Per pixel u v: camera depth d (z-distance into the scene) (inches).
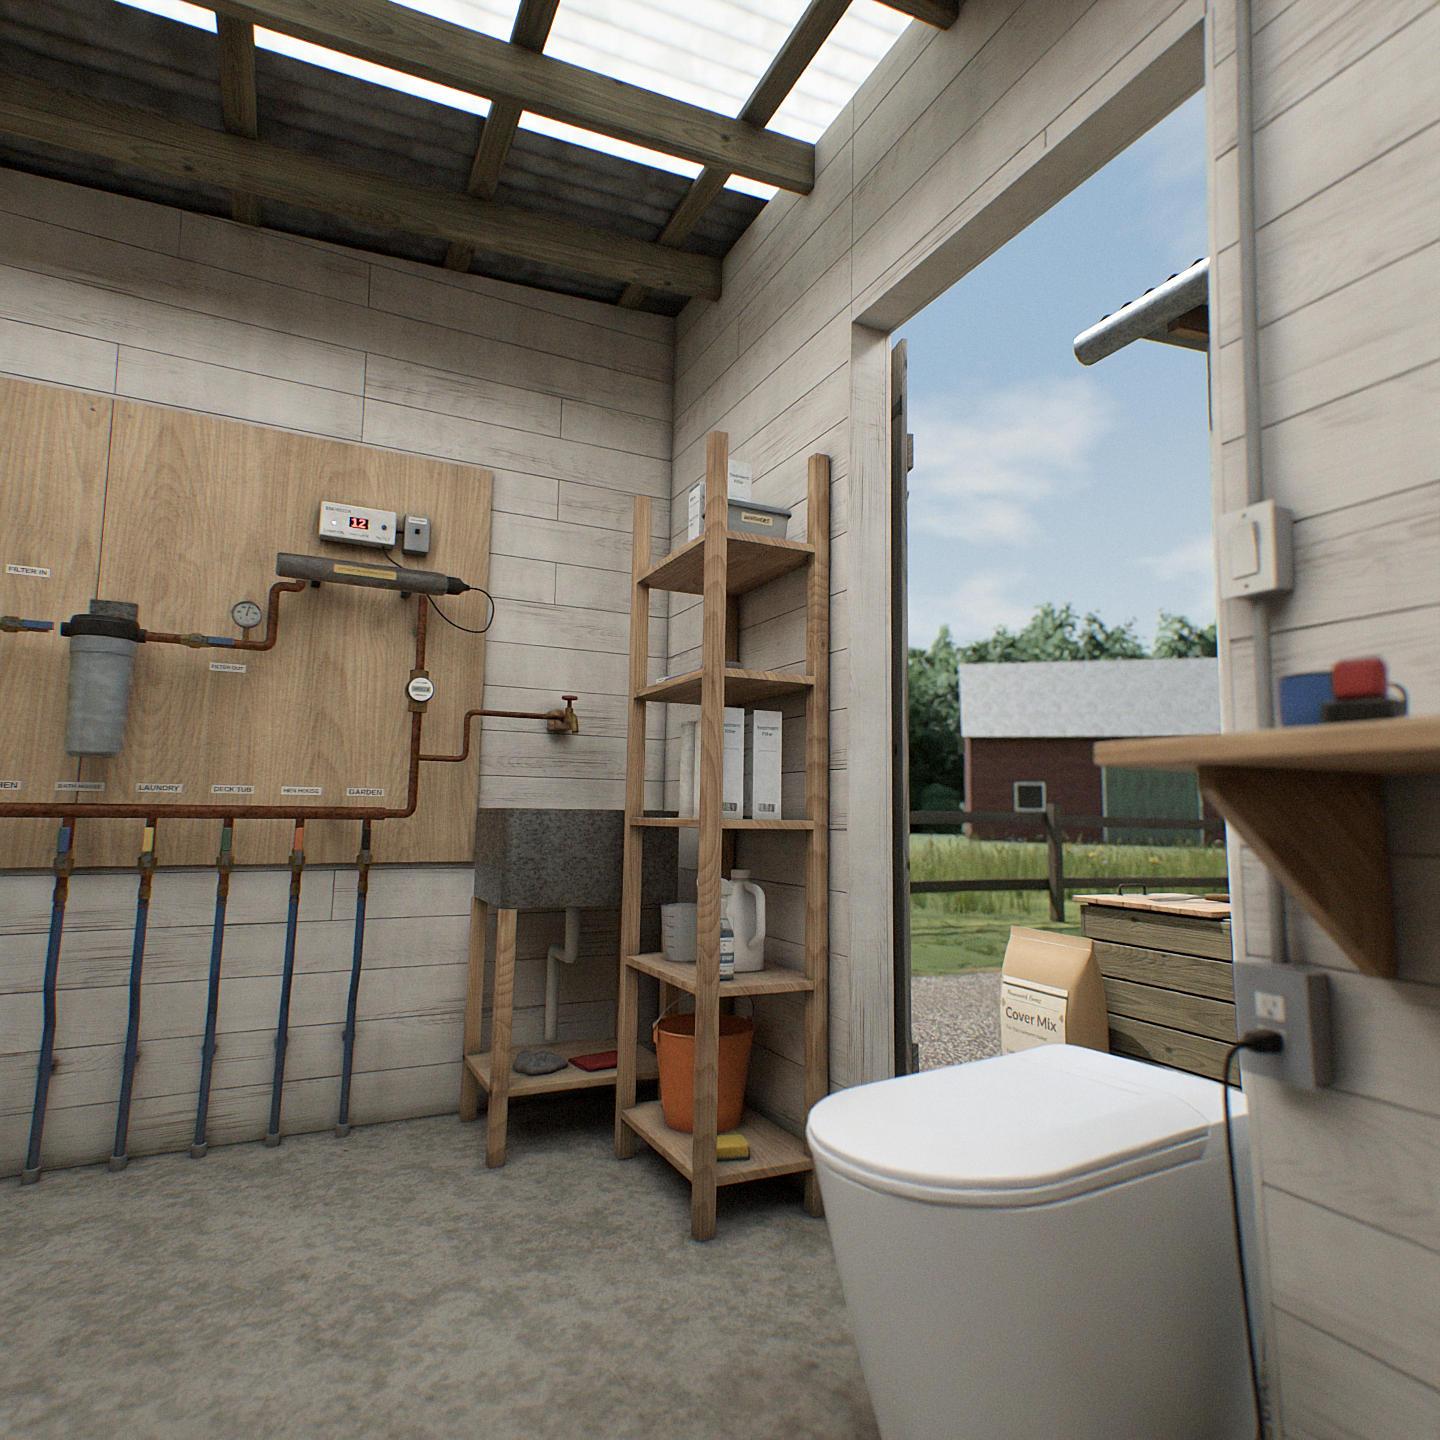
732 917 84.62
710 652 79.26
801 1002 85.61
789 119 93.27
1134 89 58.94
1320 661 45.10
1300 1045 43.08
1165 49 56.10
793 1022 86.72
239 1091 95.38
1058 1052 60.70
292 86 86.91
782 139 92.46
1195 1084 54.33
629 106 85.06
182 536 97.11
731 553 85.86
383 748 103.77
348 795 101.67
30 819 89.30
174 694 95.39
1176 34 55.50
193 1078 93.76
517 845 92.37
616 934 114.63
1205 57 53.58
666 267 109.91
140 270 98.70
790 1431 52.03
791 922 88.15
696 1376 56.72
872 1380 47.54
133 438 96.09
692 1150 80.57
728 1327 61.98
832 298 88.94
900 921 84.46
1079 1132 46.74
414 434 109.51
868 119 85.39
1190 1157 48.88
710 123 88.82
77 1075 89.76
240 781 97.23
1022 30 67.56
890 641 84.11
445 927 105.67
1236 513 47.51
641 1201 81.27
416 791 100.82
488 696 110.36
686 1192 83.29
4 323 93.06
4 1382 56.76
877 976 79.93
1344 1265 42.79
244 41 79.85
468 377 113.08
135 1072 91.74
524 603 113.44
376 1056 101.27
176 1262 70.60
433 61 77.22
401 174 97.99
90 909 91.32
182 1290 66.60
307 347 105.19
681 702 98.77
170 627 95.82
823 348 89.84
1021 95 67.07
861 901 79.95
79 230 96.67
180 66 83.80
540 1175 86.73
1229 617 49.44
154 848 93.37
